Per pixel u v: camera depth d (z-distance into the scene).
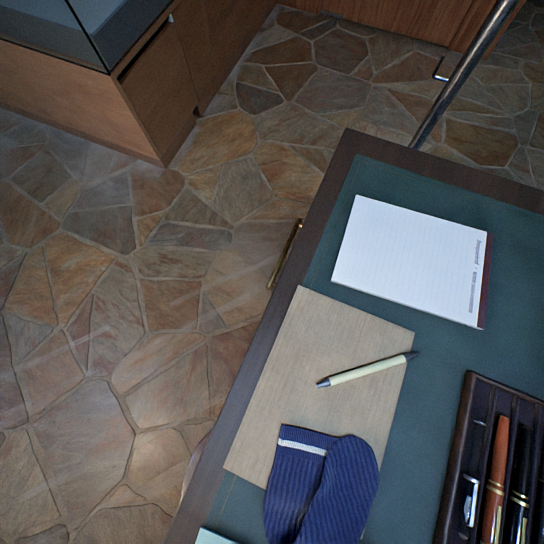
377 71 1.611
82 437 1.007
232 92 1.558
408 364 0.352
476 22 1.513
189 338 1.121
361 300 0.379
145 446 0.998
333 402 0.333
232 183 1.361
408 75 1.600
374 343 0.355
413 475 0.313
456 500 0.301
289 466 0.307
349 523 0.289
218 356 1.098
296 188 1.352
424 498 0.306
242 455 0.315
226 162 1.405
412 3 1.548
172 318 1.147
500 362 0.352
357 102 1.533
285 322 0.364
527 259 0.398
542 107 1.520
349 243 0.398
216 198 1.334
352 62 1.635
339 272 0.383
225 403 0.338
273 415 0.329
